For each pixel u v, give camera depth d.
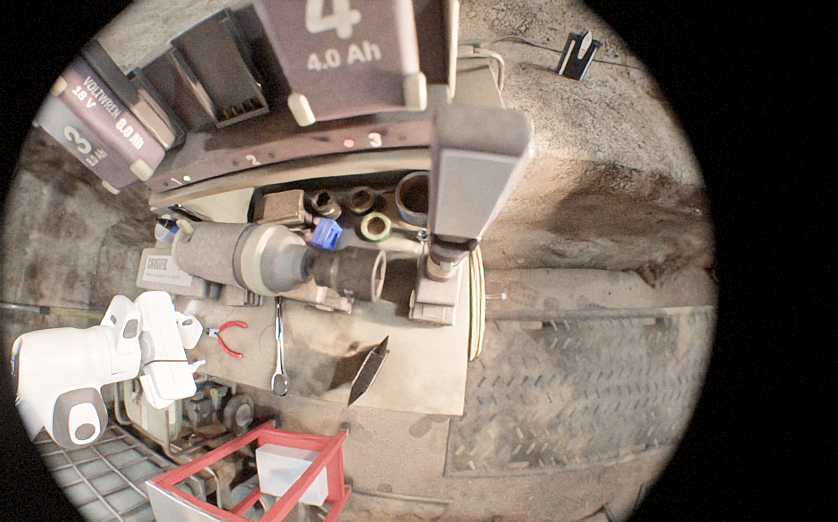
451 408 0.390
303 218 0.477
